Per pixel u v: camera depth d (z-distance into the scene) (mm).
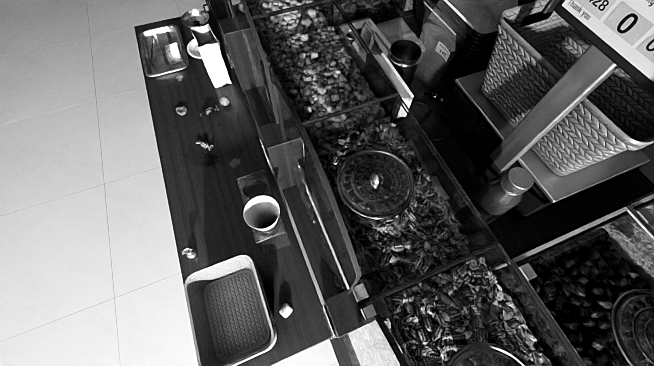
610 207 802
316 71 876
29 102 1887
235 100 1031
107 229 1534
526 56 587
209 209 850
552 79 557
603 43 427
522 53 592
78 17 2257
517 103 667
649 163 1788
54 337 1314
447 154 866
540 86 594
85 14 2274
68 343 1304
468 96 762
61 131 1796
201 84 1061
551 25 710
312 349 1313
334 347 1246
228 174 902
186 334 1329
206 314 678
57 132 1792
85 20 2244
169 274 1441
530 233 764
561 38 742
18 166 1684
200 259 787
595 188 827
